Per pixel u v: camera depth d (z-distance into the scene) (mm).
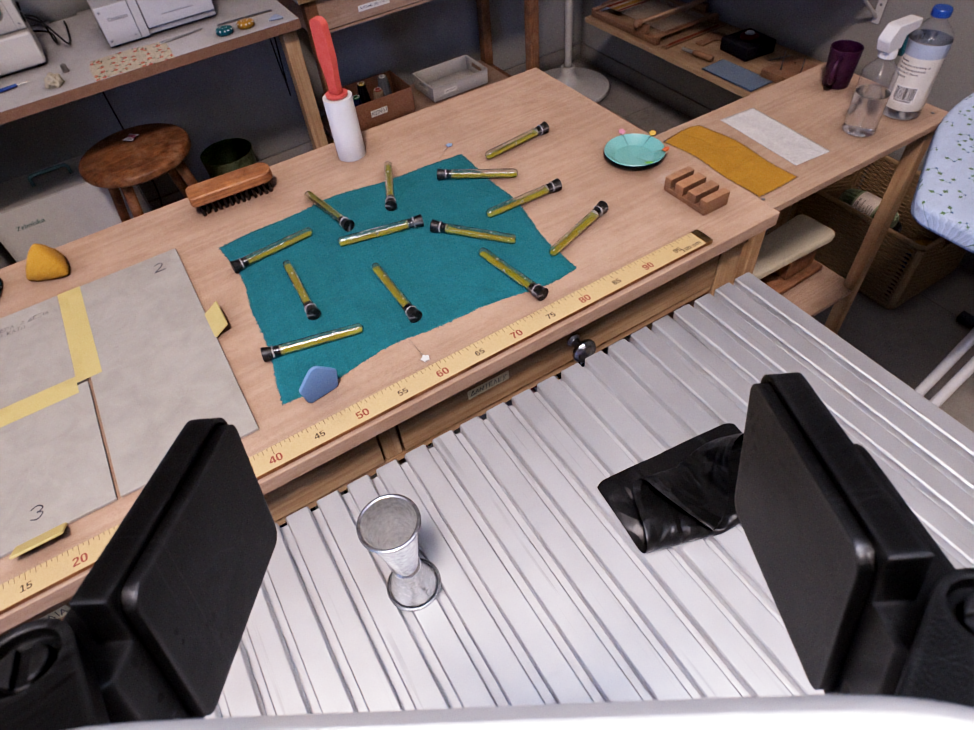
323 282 843
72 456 685
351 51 2499
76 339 806
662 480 542
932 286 1907
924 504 540
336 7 1962
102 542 611
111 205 2135
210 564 99
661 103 2744
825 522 81
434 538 559
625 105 2758
